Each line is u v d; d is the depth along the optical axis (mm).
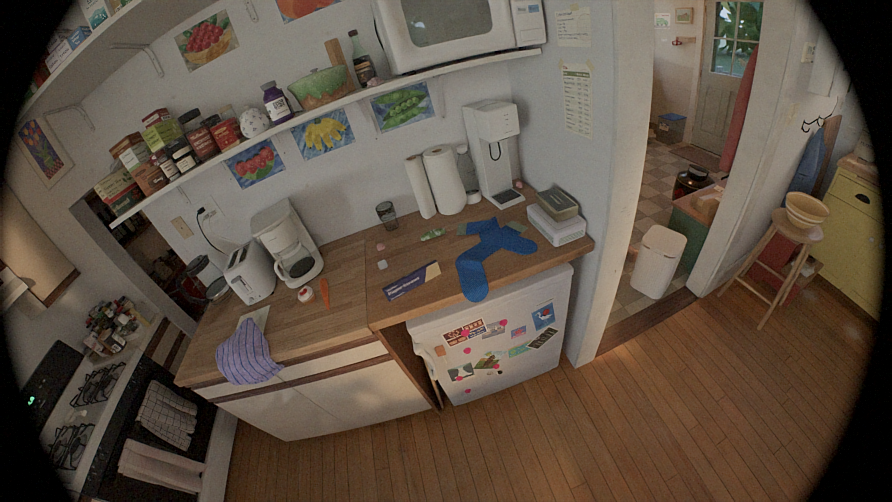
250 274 994
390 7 557
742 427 841
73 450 549
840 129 863
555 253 881
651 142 3270
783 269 1125
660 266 1420
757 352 1052
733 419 888
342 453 1319
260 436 1458
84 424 656
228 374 787
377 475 1199
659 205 2245
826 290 1054
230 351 826
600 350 1436
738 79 1990
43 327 781
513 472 1087
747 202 981
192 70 721
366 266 1077
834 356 788
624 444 1027
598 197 789
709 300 1410
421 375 1287
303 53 820
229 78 788
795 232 852
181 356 1305
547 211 941
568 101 743
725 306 1335
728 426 877
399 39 609
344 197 1194
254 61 784
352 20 796
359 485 1167
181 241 1082
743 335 1158
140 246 1681
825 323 932
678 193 1943
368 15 798
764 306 1214
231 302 1124
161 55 649
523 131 1124
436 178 1113
